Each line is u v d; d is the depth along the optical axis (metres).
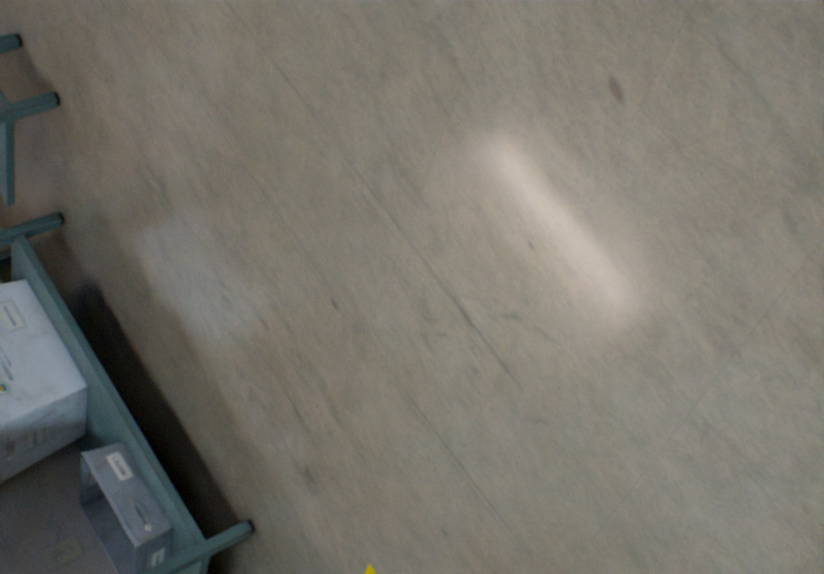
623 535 2.057
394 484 2.671
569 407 2.059
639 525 2.012
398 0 2.063
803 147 1.493
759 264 1.613
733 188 1.605
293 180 2.577
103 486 3.522
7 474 3.795
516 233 2.016
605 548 2.112
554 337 2.027
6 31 3.747
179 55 2.820
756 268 1.619
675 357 1.805
